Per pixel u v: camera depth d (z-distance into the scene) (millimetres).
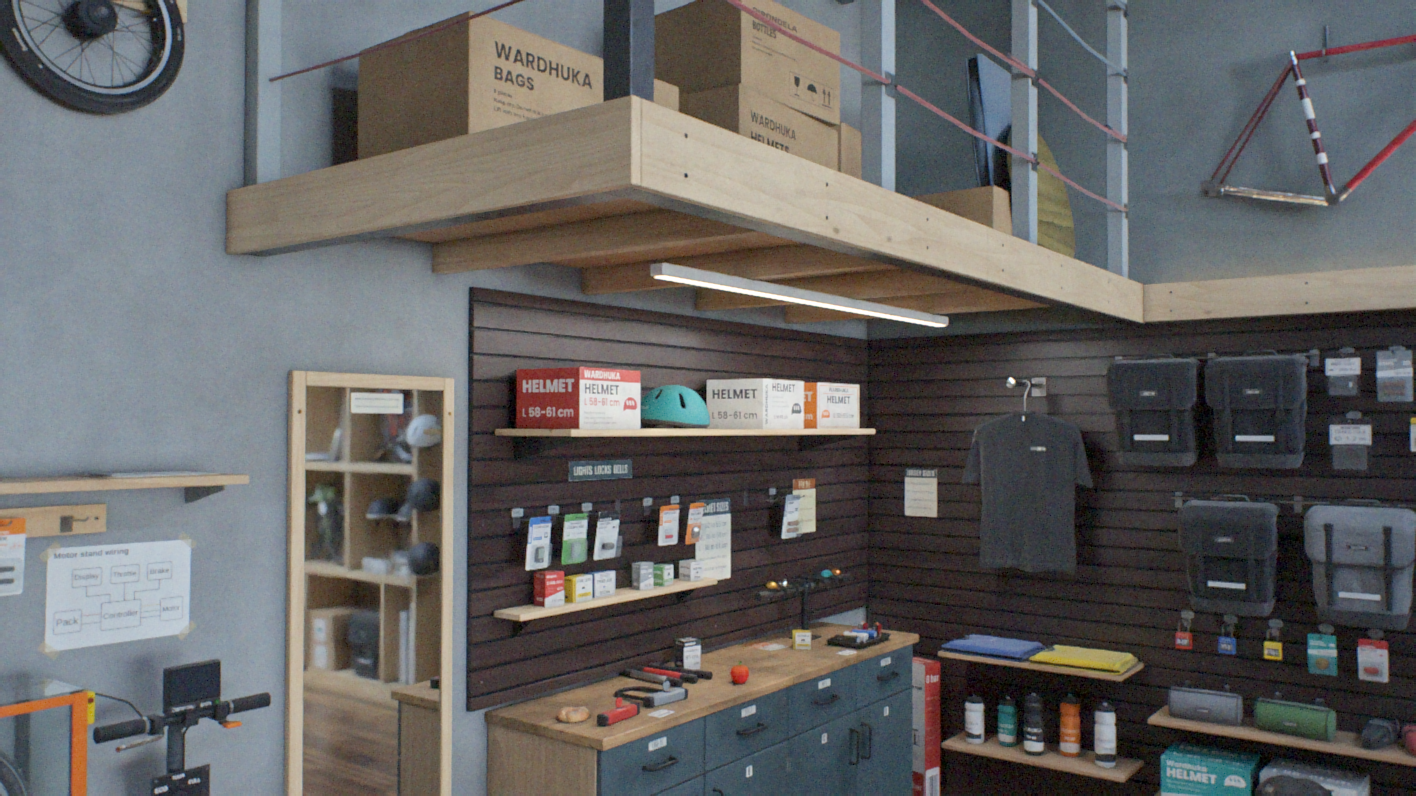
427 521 2995
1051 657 4179
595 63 2674
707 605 3997
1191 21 4197
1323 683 3875
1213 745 4088
